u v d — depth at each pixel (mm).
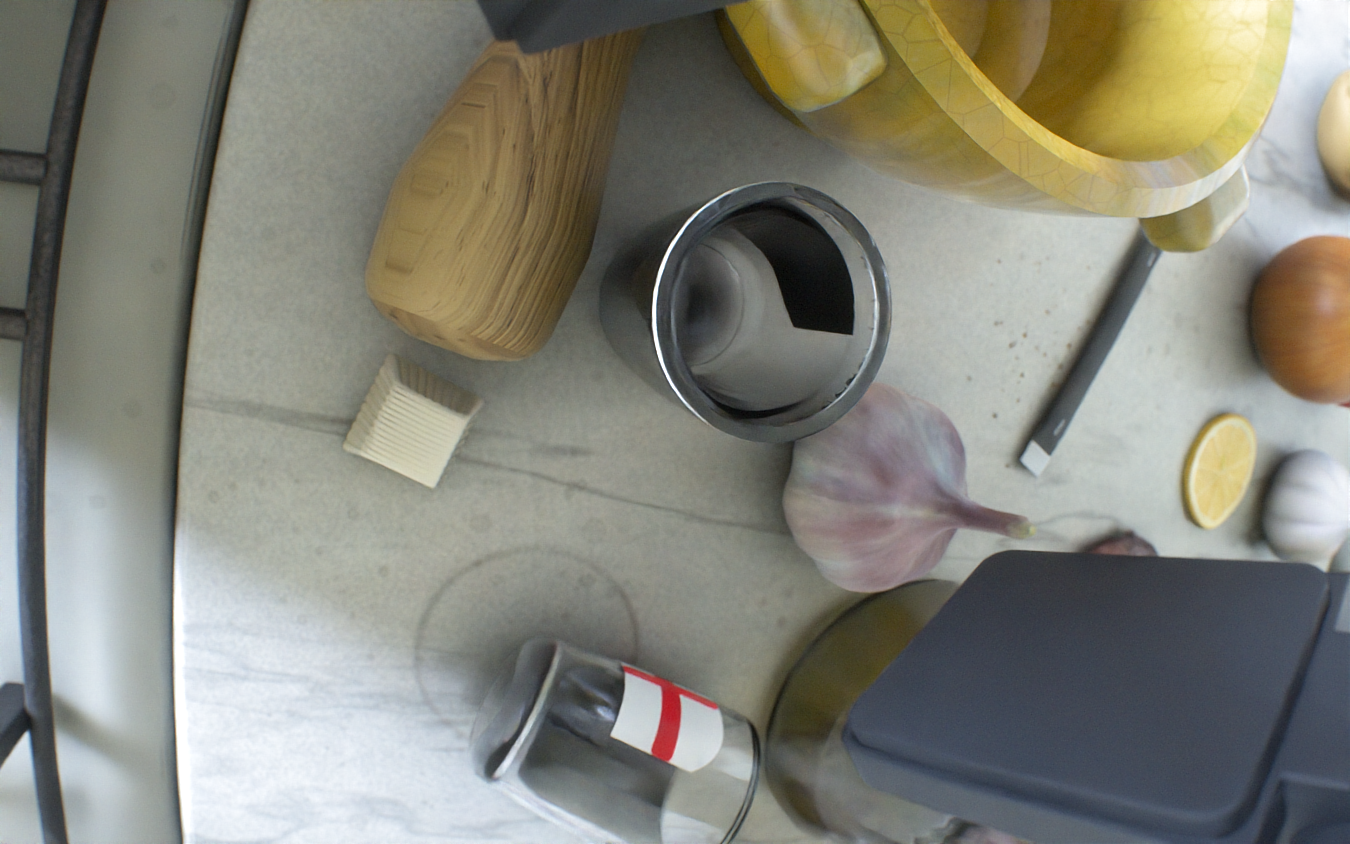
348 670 196
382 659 199
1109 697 59
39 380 159
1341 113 283
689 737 190
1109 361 275
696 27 197
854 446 200
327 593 190
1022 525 183
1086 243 261
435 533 198
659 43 195
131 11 161
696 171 205
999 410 259
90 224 168
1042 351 261
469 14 176
